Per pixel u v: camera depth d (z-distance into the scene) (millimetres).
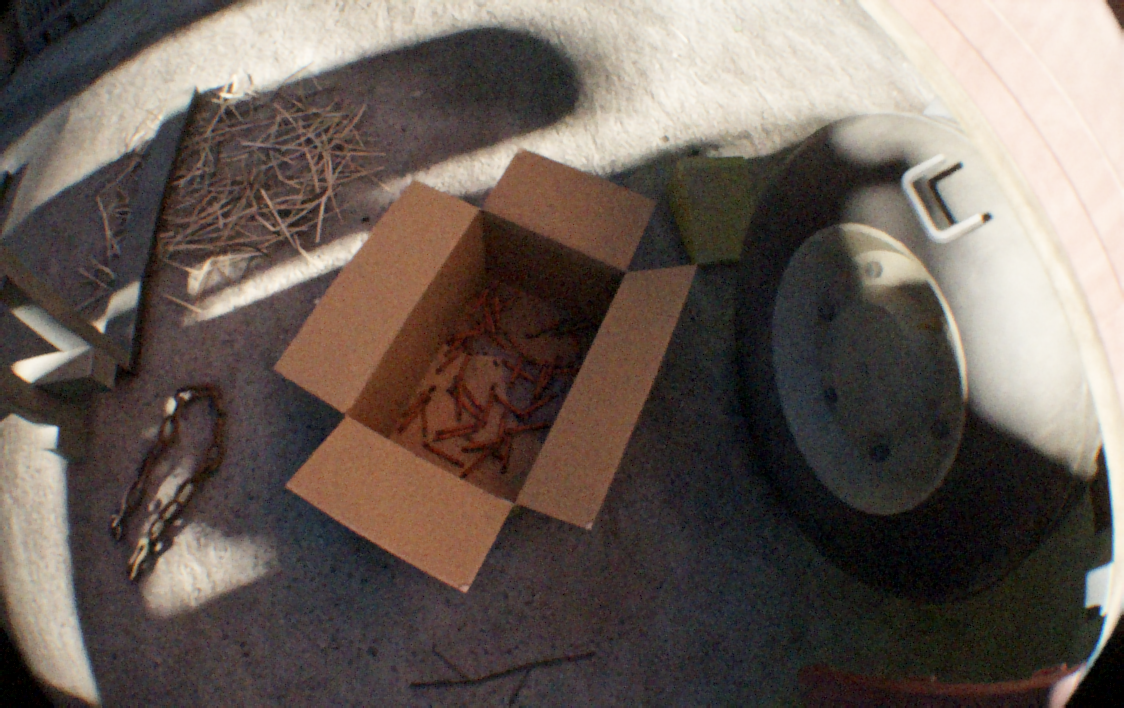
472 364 924
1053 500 317
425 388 897
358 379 675
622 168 1159
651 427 901
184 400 816
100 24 1424
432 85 1239
